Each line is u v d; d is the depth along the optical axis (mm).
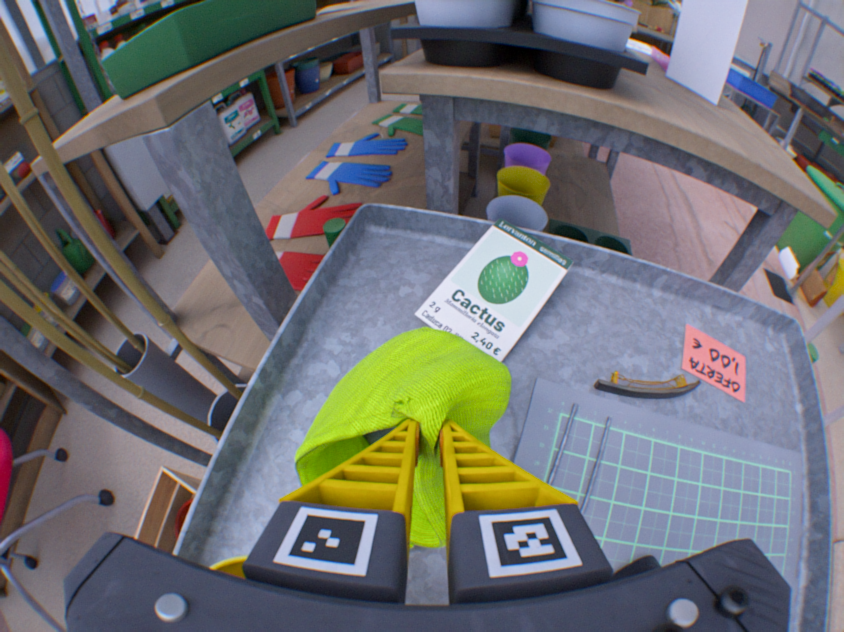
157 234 1486
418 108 1081
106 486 730
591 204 918
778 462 161
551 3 178
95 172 1103
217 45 161
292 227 708
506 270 262
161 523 555
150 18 926
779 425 181
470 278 265
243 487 194
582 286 279
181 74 152
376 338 258
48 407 793
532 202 742
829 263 1200
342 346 256
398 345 181
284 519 62
